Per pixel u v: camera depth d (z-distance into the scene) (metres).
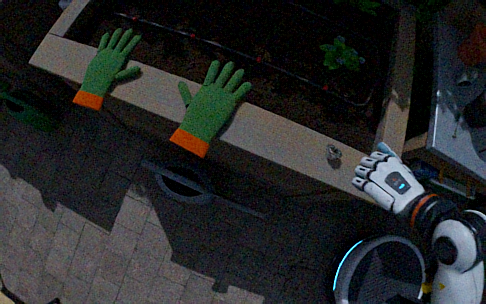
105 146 1.328
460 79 0.574
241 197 1.335
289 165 0.564
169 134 0.967
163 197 1.302
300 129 0.583
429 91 1.227
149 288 1.198
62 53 0.578
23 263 1.142
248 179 1.282
